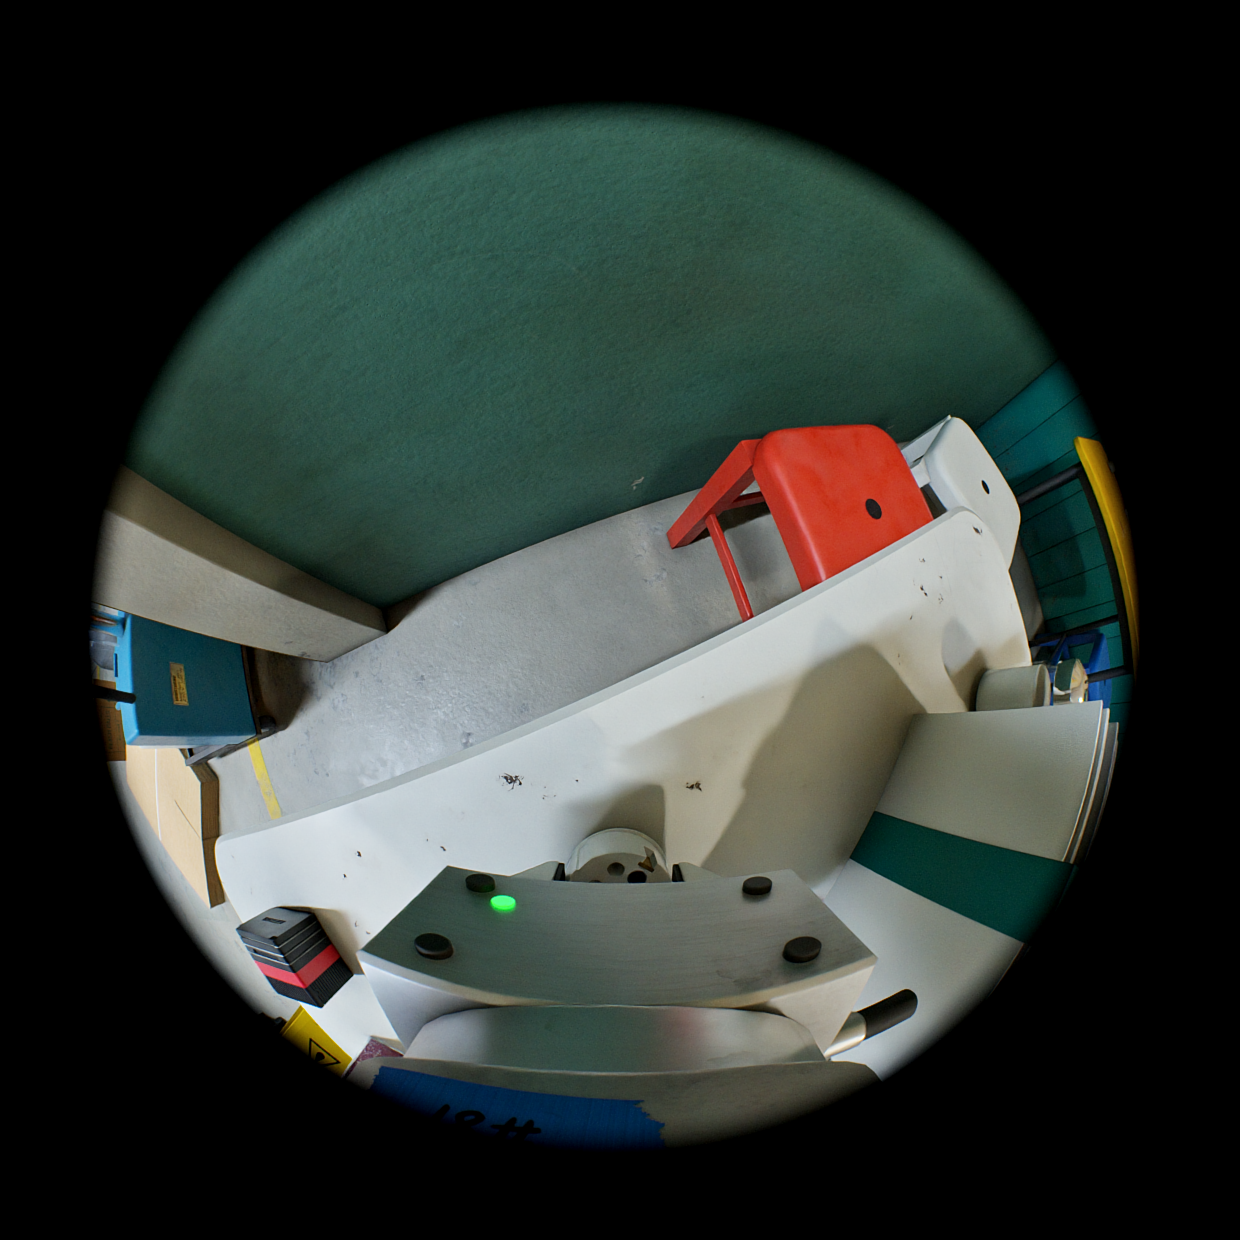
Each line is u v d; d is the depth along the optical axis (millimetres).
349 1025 107
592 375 449
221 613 392
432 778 146
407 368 312
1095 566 576
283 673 831
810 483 472
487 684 858
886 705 158
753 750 153
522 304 296
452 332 295
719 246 264
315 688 832
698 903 64
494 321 305
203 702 502
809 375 565
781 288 339
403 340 273
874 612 165
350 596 719
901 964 70
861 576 167
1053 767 56
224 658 626
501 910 59
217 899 599
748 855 146
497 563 901
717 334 425
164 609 270
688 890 70
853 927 110
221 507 293
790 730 155
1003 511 507
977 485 510
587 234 226
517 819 145
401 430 398
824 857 146
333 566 591
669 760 151
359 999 116
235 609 413
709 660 158
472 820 144
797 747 154
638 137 111
